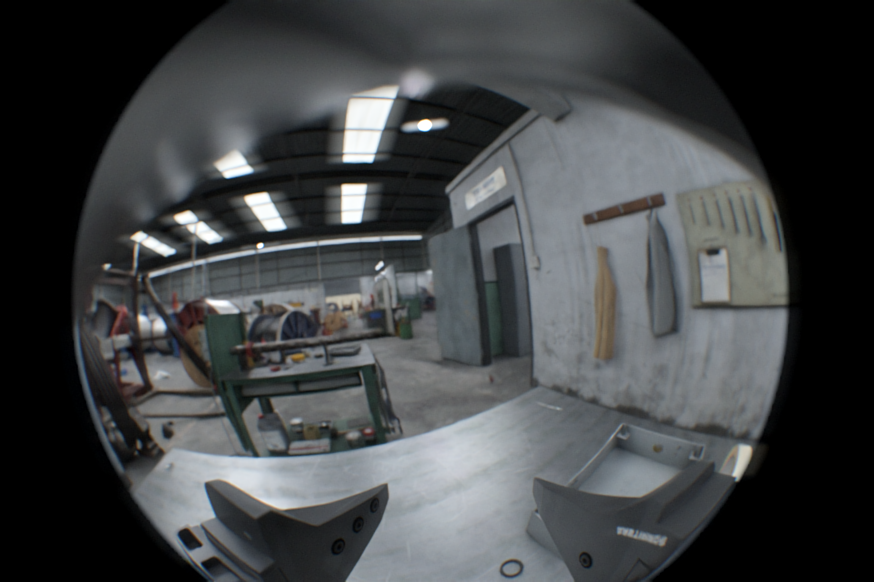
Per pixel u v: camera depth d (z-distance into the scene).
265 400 1.314
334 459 0.342
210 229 7.357
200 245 8.088
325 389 1.150
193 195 4.555
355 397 2.401
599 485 0.176
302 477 0.272
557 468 0.252
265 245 11.809
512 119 4.598
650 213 0.841
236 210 7.044
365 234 14.329
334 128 4.458
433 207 12.012
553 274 1.808
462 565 0.117
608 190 1.136
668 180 0.665
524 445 0.341
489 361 3.102
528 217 1.981
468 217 2.996
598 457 0.203
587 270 1.463
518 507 0.198
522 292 3.206
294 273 12.963
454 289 3.342
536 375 2.096
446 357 3.665
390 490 0.267
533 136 1.635
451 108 4.251
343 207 10.040
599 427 0.312
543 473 0.252
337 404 2.206
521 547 0.126
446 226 12.675
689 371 0.645
